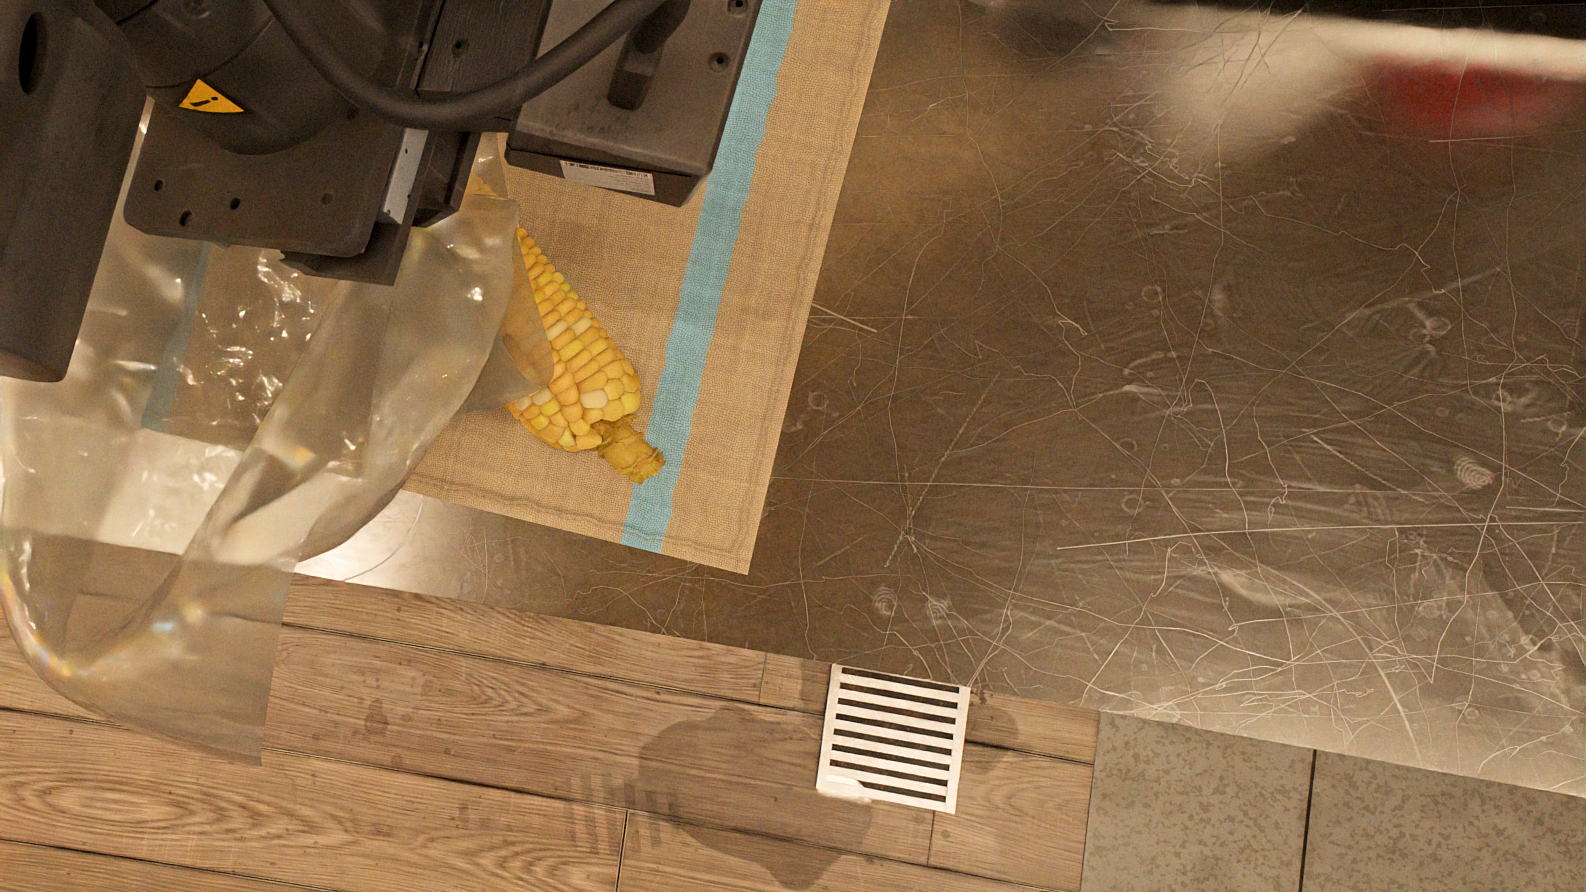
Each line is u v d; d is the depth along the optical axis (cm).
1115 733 124.9
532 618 125.0
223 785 124.1
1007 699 124.9
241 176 27.4
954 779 124.3
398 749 124.3
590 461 45.3
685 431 45.3
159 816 123.9
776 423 45.4
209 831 123.9
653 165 23.9
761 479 45.3
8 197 18.1
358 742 124.3
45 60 18.3
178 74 24.0
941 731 124.6
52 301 19.5
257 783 124.1
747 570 45.2
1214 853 124.5
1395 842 124.7
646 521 45.2
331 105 25.8
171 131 29.0
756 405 45.4
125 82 20.1
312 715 124.4
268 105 25.2
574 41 20.0
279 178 26.7
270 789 124.1
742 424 45.3
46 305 19.4
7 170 17.8
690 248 45.5
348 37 24.9
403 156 26.2
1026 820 124.6
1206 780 124.8
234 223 27.2
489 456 45.2
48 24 18.0
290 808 124.0
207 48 23.3
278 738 124.3
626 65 22.1
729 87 23.7
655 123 23.8
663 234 45.6
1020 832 124.5
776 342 45.5
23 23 17.1
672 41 23.9
